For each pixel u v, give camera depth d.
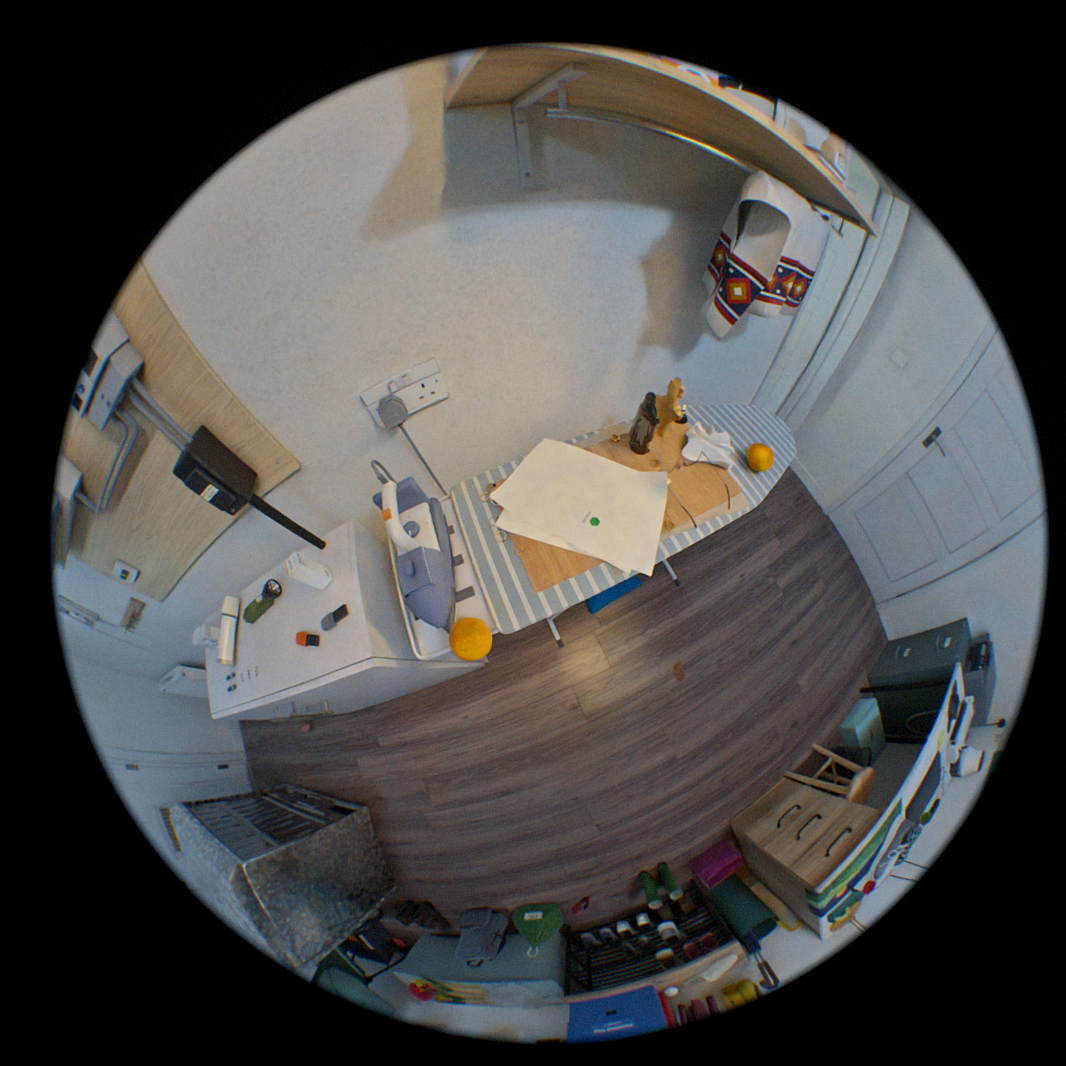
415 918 0.464
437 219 0.192
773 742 0.926
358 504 0.577
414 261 0.235
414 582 0.398
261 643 0.458
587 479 0.556
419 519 0.489
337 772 0.970
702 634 1.211
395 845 0.800
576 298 0.384
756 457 0.509
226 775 0.631
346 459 0.463
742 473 0.551
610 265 0.336
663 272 0.364
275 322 0.192
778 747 0.908
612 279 0.363
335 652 0.452
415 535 0.471
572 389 0.579
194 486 0.207
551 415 0.625
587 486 0.549
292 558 0.427
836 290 0.544
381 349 0.329
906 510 0.768
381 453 0.500
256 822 0.364
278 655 0.447
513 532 0.519
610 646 1.230
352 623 0.477
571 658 1.221
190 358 0.118
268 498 0.411
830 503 1.339
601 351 0.510
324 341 0.265
